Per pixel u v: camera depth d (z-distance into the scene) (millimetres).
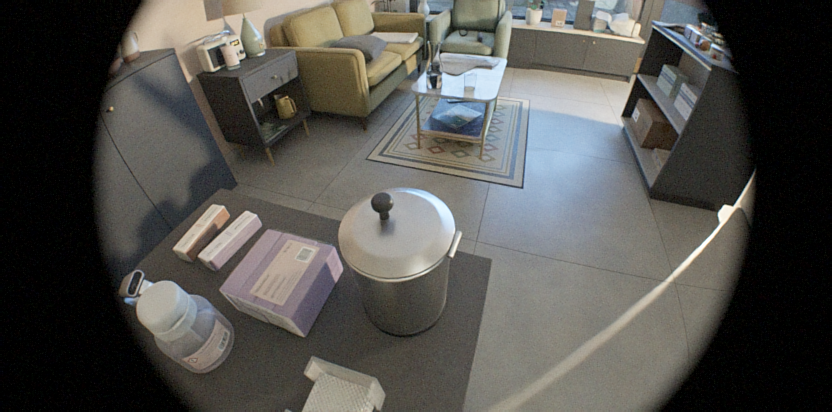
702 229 1329
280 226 436
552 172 1724
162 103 1086
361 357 292
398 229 251
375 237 245
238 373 273
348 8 2338
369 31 2747
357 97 1898
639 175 1682
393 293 244
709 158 1238
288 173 1775
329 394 227
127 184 994
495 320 1054
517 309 1084
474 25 2704
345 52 1741
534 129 2118
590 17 2638
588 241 1319
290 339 305
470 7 2629
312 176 1746
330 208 1531
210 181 1393
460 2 2642
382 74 2032
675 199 1469
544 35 2849
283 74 1716
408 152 1914
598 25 2644
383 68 2049
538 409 817
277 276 310
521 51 3023
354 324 320
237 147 1840
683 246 1259
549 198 1551
